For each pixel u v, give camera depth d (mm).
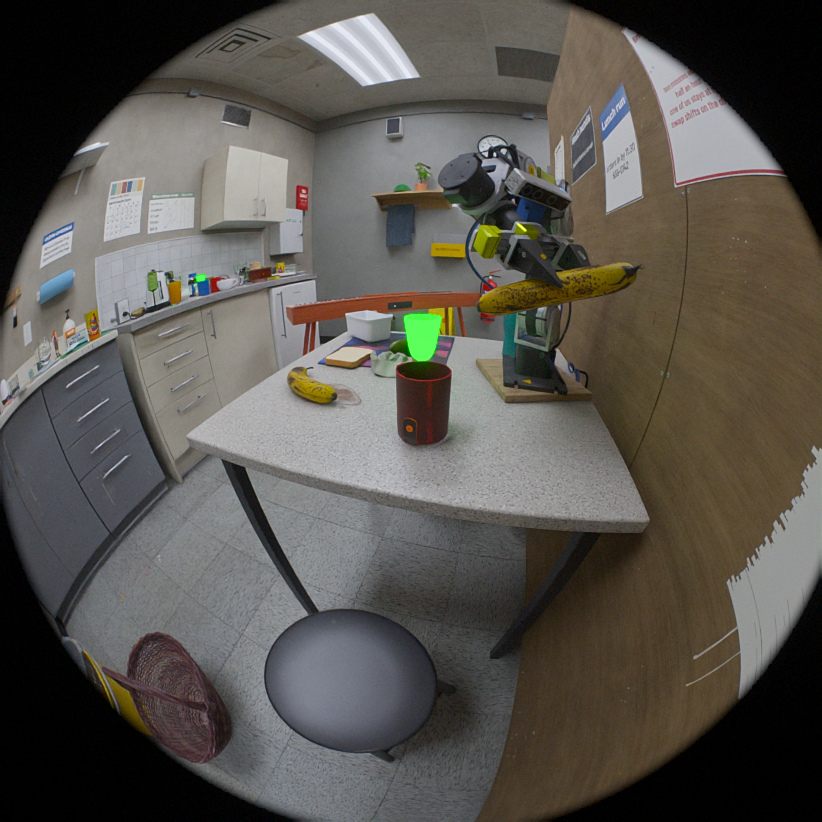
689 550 192
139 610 528
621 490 314
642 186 294
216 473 1335
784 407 92
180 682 352
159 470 1064
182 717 218
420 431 387
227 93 857
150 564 742
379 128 2083
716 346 195
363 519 1176
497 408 503
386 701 286
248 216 1593
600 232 540
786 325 81
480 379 614
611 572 353
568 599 481
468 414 482
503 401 527
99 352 658
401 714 265
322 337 3404
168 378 1089
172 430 1145
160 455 1164
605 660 251
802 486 56
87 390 614
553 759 165
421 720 255
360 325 815
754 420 133
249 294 1564
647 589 243
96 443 675
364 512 1212
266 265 2292
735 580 105
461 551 1045
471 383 594
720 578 127
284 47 564
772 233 62
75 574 368
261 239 2111
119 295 965
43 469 330
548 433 434
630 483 324
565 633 426
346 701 278
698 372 232
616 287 222
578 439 419
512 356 730
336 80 1285
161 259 1208
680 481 246
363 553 1023
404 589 894
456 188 270
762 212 63
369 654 363
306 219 2650
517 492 323
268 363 1886
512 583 906
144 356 920
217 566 855
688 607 154
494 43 728
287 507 1196
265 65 726
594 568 418
